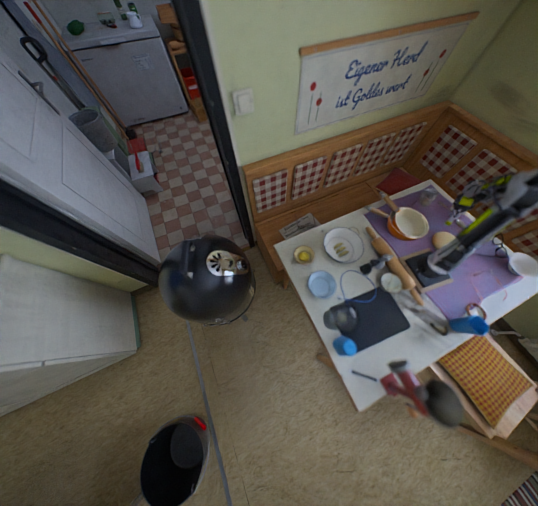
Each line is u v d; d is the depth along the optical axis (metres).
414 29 0.749
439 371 0.948
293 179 1.151
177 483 1.018
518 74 0.943
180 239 1.804
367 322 0.766
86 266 1.060
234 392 1.274
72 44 1.828
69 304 0.986
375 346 0.730
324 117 0.919
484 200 0.755
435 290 0.826
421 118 1.200
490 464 1.119
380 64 0.818
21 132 0.851
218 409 1.233
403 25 0.730
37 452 1.142
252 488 1.075
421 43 0.819
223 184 2.122
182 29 0.566
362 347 0.726
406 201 1.049
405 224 0.954
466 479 1.091
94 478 1.093
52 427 1.193
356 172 1.362
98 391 1.276
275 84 0.707
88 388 1.283
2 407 1.012
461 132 1.186
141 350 1.385
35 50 1.486
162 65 2.211
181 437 1.168
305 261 0.876
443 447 1.152
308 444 1.158
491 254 0.904
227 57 0.585
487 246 0.923
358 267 0.875
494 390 0.877
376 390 0.668
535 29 0.855
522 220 1.082
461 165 1.259
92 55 1.936
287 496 1.062
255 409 1.233
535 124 0.953
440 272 0.759
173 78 2.345
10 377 0.737
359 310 0.787
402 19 0.711
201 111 2.547
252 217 1.358
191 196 2.043
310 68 0.710
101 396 1.264
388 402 1.250
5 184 0.720
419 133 1.294
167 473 1.048
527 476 1.097
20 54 1.307
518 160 1.023
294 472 1.104
